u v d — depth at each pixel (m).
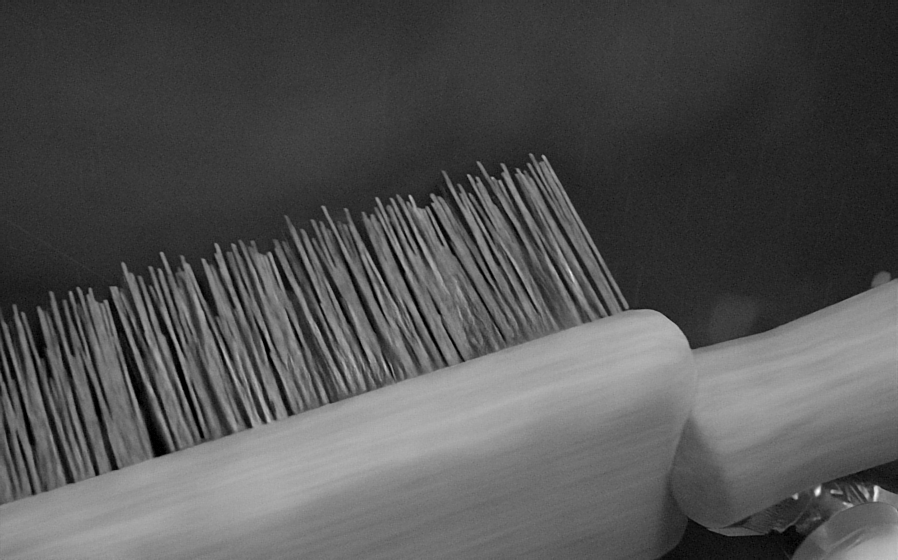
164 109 0.297
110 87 0.290
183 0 0.285
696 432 0.302
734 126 0.354
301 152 0.315
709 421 0.301
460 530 0.297
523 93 0.327
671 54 0.335
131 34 0.285
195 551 0.275
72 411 0.295
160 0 0.283
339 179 0.323
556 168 0.343
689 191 0.362
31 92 0.285
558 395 0.289
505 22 0.314
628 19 0.325
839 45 0.351
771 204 0.374
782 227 0.381
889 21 0.352
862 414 0.308
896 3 0.350
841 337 0.313
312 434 0.283
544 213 0.326
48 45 0.280
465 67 0.317
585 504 0.306
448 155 0.329
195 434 0.291
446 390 0.289
